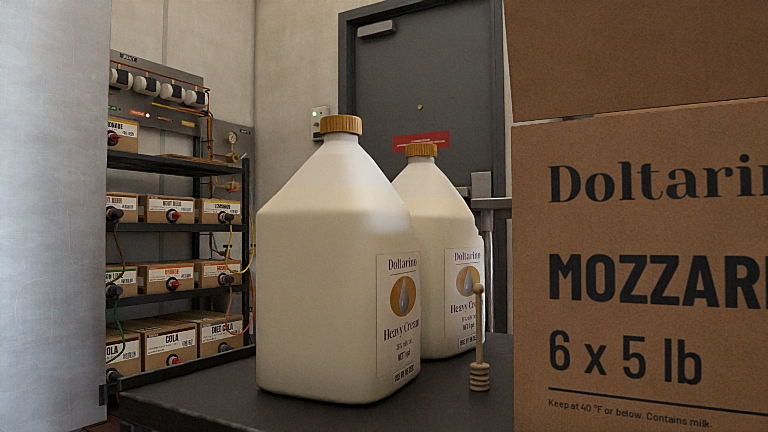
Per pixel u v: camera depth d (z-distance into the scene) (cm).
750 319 29.0
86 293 162.9
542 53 34.6
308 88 321.6
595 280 33.4
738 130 29.5
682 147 31.0
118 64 248.3
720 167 30.0
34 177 149.6
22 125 146.8
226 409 46.6
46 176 152.7
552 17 33.9
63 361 155.7
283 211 50.4
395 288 50.8
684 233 30.9
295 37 328.3
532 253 35.6
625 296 32.5
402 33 296.7
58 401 153.8
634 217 32.3
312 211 48.9
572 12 33.2
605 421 32.8
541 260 35.3
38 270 150.1
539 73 35.0
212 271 256.8
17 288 144.8
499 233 256.4
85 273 162.8
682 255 30.9
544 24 34.2
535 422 35.1
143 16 272.8
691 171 30.7
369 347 47.3
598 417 33.1
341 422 43.5
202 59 307.8
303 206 49.7
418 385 54.2
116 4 258.9
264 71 341.2
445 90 282.1
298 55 326.5
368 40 308.6
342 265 47.4
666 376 31.1
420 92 289.9
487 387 52.2
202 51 307.8
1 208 141.6
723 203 29.8
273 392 50.6
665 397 31.1
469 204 273.5
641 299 32.0
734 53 29.2
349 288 47.2
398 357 51.1
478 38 273.0
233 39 329.9
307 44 323.0
